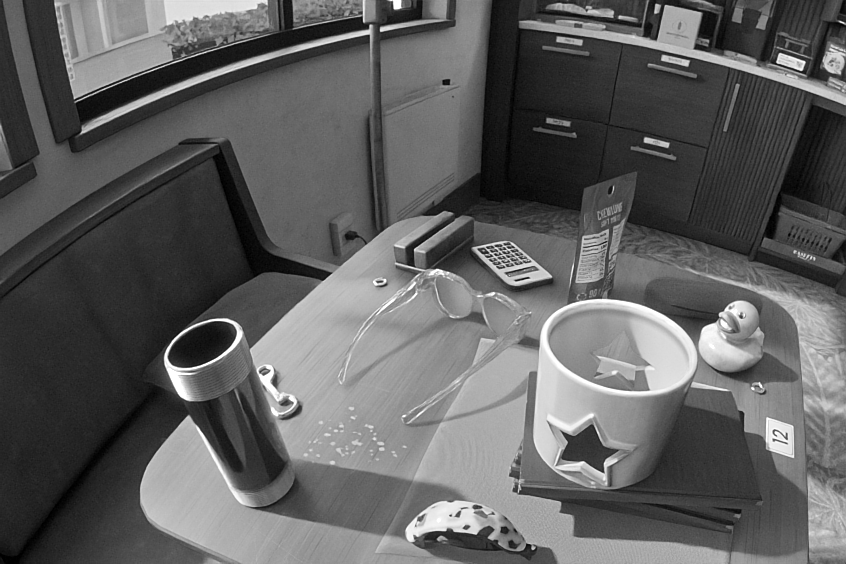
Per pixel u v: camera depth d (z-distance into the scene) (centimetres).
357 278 61.8
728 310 55.9
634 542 43.9
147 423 77.3
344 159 134.7
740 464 43.6
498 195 241.1
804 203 234.6
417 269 63.4
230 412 31.9
